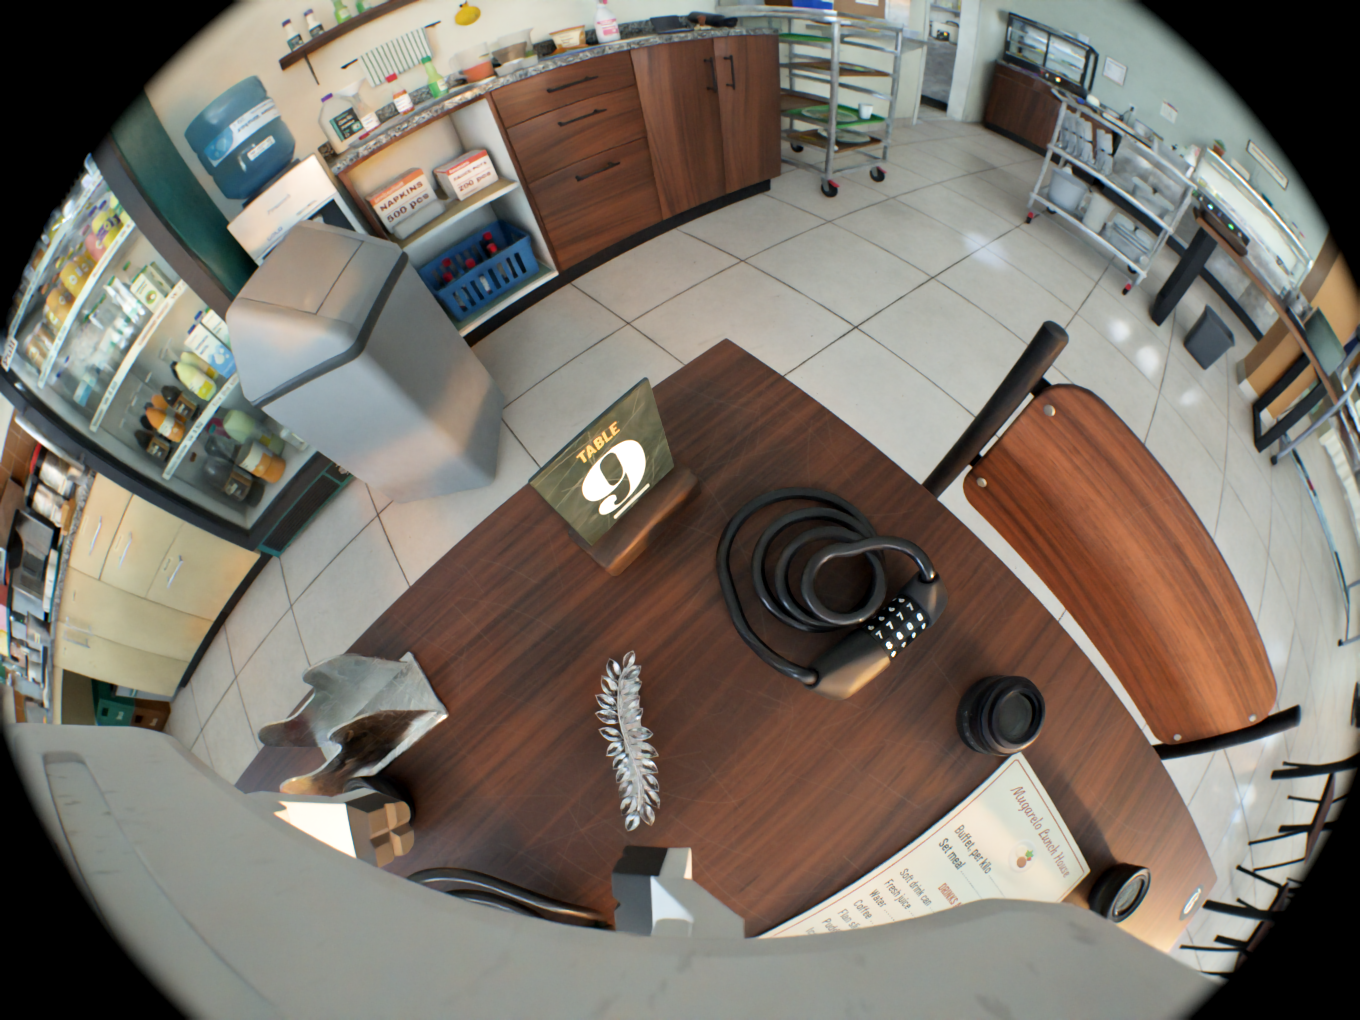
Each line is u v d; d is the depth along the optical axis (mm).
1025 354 230
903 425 1123
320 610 1118
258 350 515
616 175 1154
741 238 1496
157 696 927
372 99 638
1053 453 254
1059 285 1312
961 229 1470
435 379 894
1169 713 219
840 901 183
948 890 173
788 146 1872
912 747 215
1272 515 776
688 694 242
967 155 1869
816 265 1397
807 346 1251
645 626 258
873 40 1246
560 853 212
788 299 1336
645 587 267
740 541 271
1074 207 1250
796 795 214
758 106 1139
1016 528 321
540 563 280
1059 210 1274
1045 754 197
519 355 1371
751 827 210
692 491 268
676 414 309
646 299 1399
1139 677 248
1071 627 868
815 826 206
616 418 192
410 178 893
